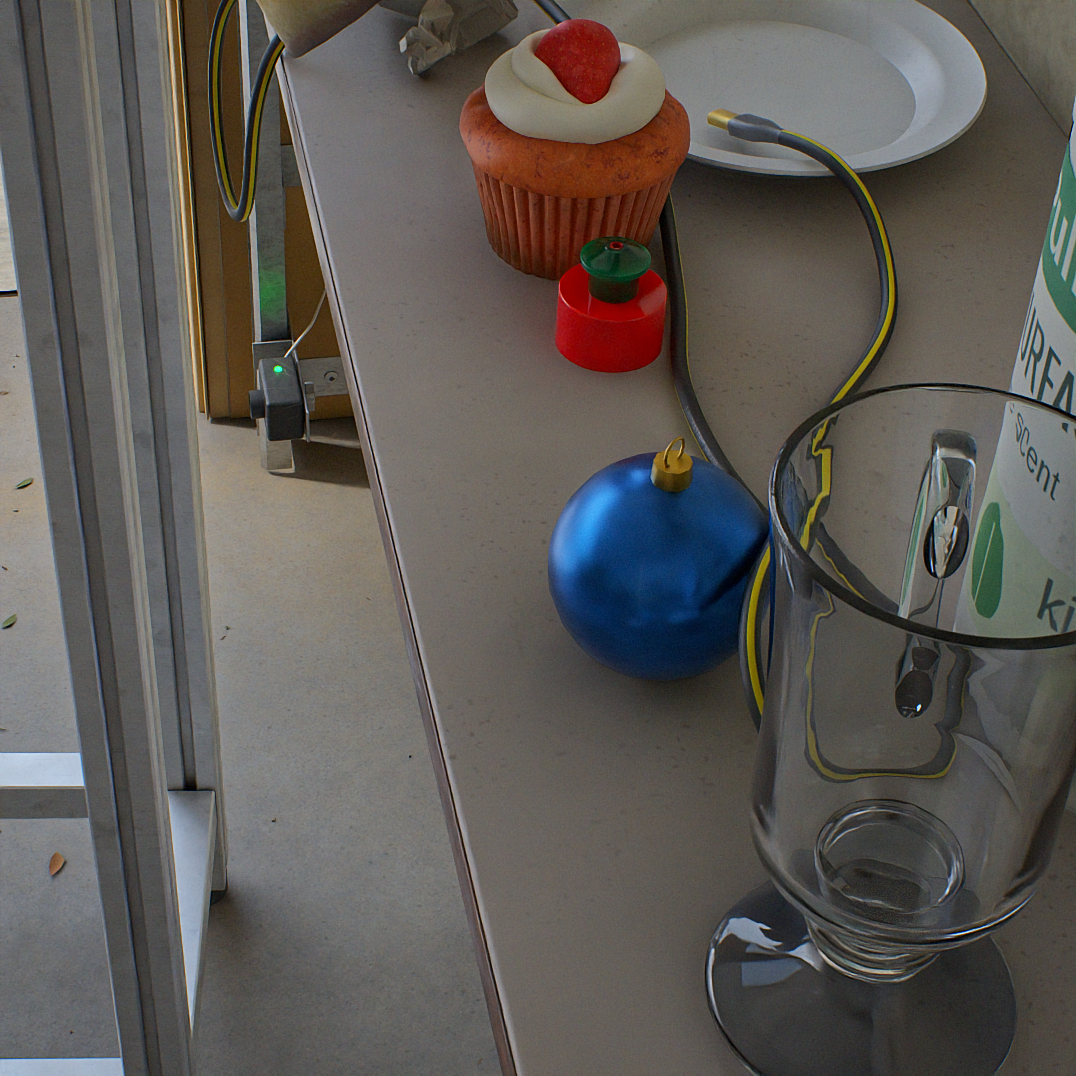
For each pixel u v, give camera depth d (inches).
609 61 27.20
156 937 51.36
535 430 25.98
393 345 27.13
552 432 25.96
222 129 36.07
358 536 80.92
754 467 25.64
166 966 52.10
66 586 43.92
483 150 27.30
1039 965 20.30
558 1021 19.59
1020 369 20.50
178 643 60.41
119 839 49.11
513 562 24.19
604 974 20.00
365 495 82.71
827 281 28.61
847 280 28.65
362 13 27.02
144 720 46.54
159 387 54.55
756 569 21.41
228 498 82.22
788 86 32.03
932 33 32.57
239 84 76.18
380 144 30.68
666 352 27.27
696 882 20.87
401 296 27.92
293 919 67.37
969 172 30.82
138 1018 53.39
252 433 85.21
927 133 30.40
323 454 84.43
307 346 83.42
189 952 59.51
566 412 26.27
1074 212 18.86
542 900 20.62
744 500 21.94
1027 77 32.94
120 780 48.15
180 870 61.65
